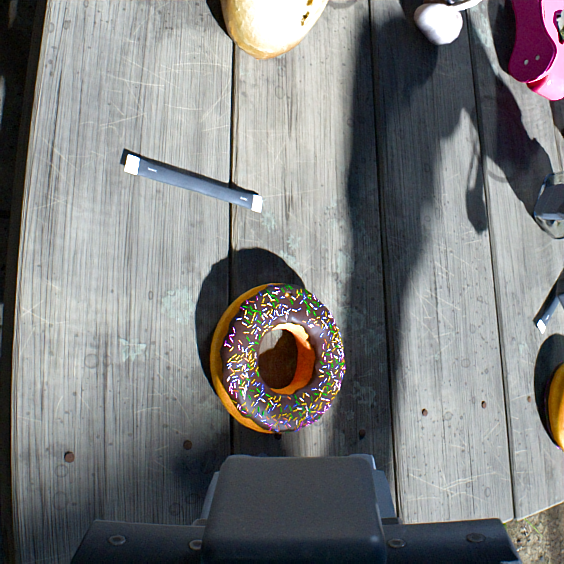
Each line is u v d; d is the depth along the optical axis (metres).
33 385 0.365
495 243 0.701
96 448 0.377
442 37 0.700
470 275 0.660
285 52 0.552
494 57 0.805
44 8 0.453
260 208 0.514
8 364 0.369
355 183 0.594
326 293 0.536
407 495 0.523
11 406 0.354
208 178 0.495
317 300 0.494
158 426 0.408
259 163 0.531
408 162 0.649
